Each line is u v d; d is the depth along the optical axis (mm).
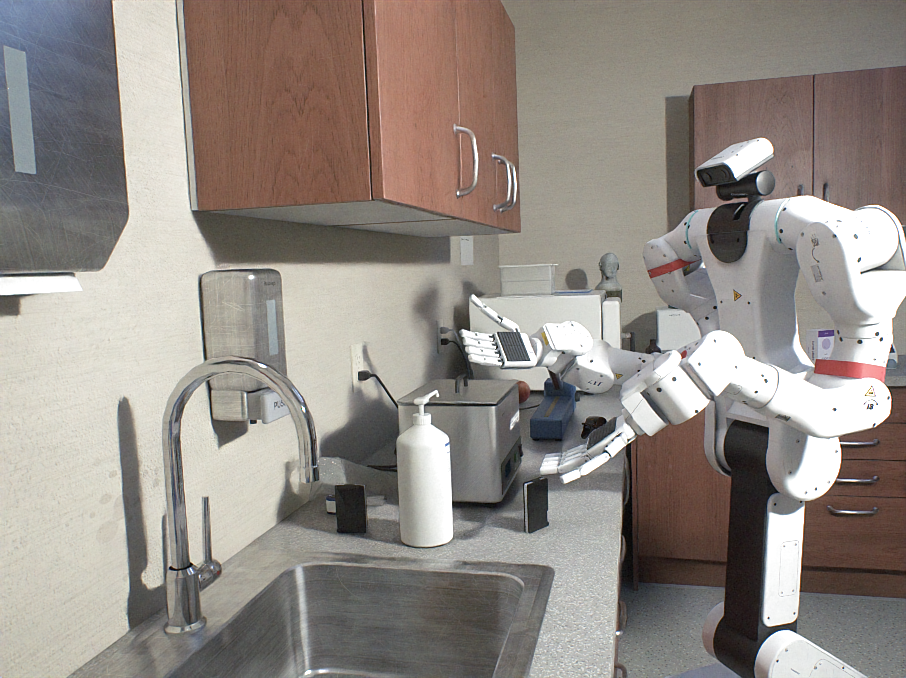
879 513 2838
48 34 692
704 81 3368
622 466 1670
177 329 1095
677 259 1598
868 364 1246
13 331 807
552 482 1568
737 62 3328
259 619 1064
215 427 1189
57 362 867
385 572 1154
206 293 1143
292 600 1159
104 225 769
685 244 1560
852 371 1255
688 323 3090
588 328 2538
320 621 1181
